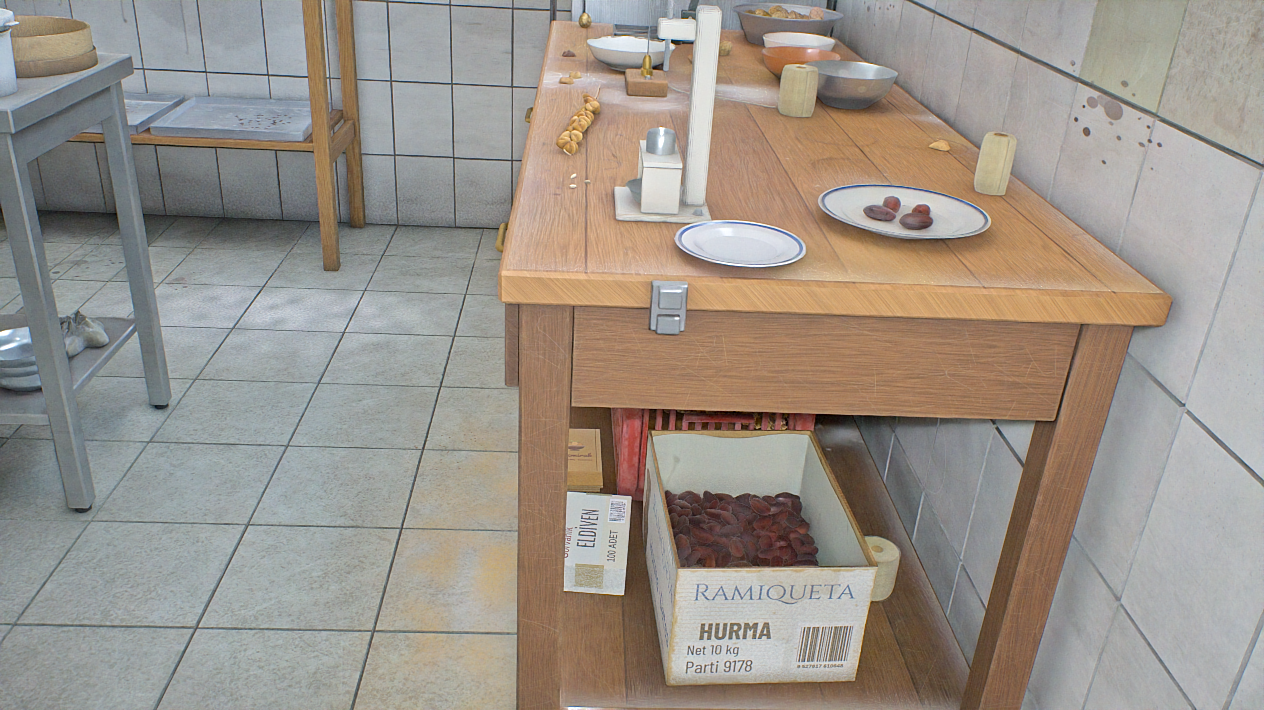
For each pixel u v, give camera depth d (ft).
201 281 10.174
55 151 11.441
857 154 4.938
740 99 5.909
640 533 5.710
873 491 6.222
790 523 5.323
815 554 5.124
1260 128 3.120
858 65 6.082
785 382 3.663
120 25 10.878
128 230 7.263
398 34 11.020
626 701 4.579
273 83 11.198
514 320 3.693
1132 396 3.780
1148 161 3.729
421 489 7.144
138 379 8.324
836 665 4.709
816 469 5.357
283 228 11.650
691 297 3.404
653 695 4.620
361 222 11.761
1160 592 3.563
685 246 3.535
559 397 3.627
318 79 9.726
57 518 6.624
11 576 6.095
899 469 6.409
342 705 5.338
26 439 7.439
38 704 5.233
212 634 5.754
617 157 4.655
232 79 11.165
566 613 5.081
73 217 11.599
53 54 6.192
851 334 3.588
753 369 3.635
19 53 6.071
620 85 6.076
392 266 10.805
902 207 4.167
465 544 6.612
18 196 5.732
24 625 5.754
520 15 10.980
